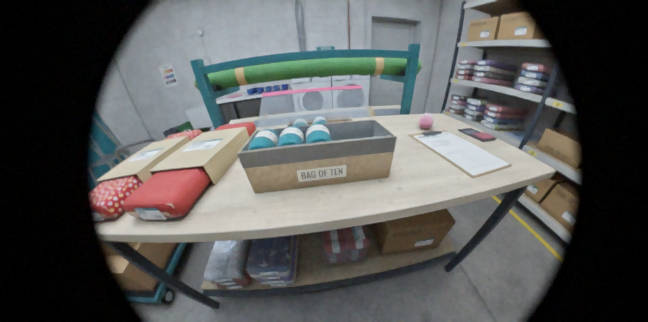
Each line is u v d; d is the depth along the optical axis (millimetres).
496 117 1368
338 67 855
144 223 288
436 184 374
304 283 752
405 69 906
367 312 773
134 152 2305
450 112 1999
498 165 418
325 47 2434
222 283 654
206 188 400
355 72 896
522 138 1245
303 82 2179
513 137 1265
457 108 1869
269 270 603
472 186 357
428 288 842
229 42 2154
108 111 1776
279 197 364
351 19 2239
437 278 883
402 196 348
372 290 872
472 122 1664
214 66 665
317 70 852
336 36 2364
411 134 640
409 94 887
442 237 800
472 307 703
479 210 1301
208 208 336
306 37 2314
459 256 803
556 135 898
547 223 933
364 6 2143
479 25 1334
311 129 377
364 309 787
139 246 670
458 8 1885
